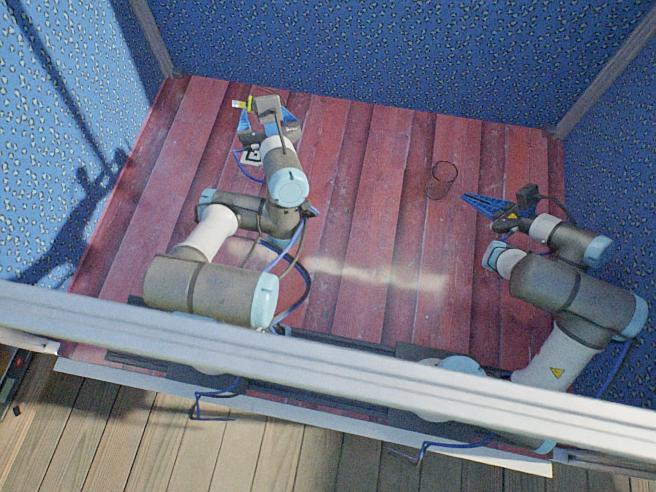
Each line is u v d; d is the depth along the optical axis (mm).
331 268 1036
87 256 1046
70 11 868
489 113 1192
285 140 721
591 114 1063
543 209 1105
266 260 1044
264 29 1080
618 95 960
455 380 278
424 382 283
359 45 1067
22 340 869
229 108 1236
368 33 1030
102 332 290
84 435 1567
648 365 720
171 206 1104
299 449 1551
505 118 1198
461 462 1539
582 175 1050
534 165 1161
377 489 1504
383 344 962
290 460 1536
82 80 936
